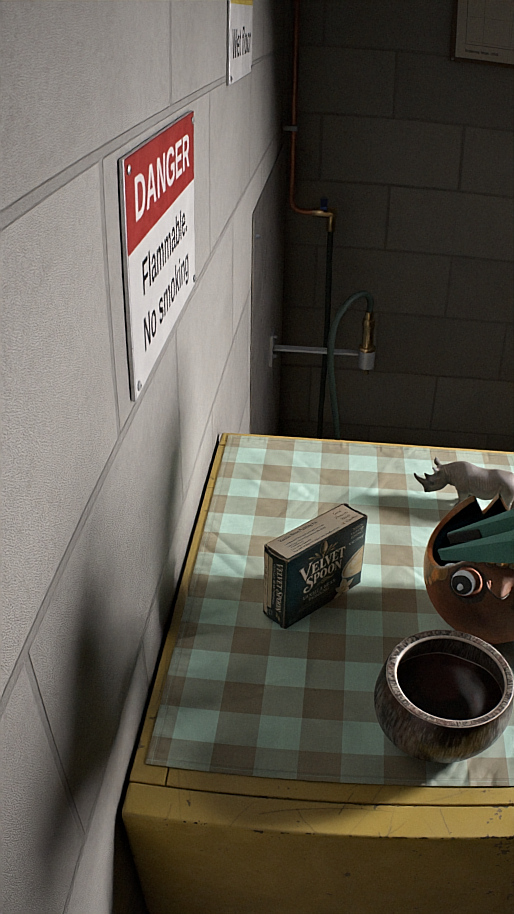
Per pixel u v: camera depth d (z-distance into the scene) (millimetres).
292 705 670
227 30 848
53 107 346
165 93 577
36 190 341
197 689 685
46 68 328
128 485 575
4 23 274
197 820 566
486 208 2121
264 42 1285
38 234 352
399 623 759
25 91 309
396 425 2545
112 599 545
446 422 2519
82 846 474
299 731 645
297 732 644
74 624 455
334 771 608
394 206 2154
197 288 814
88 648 487
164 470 710
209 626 755
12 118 301
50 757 411
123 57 449
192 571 826
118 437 537
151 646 694
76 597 457
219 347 1020
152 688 707
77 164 394
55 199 368
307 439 1056
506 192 2086
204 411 929
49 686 409
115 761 568
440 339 2364
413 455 1024
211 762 615
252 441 1048
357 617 767
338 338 2402
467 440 2546
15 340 338
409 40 1882
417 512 917
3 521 339
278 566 717
